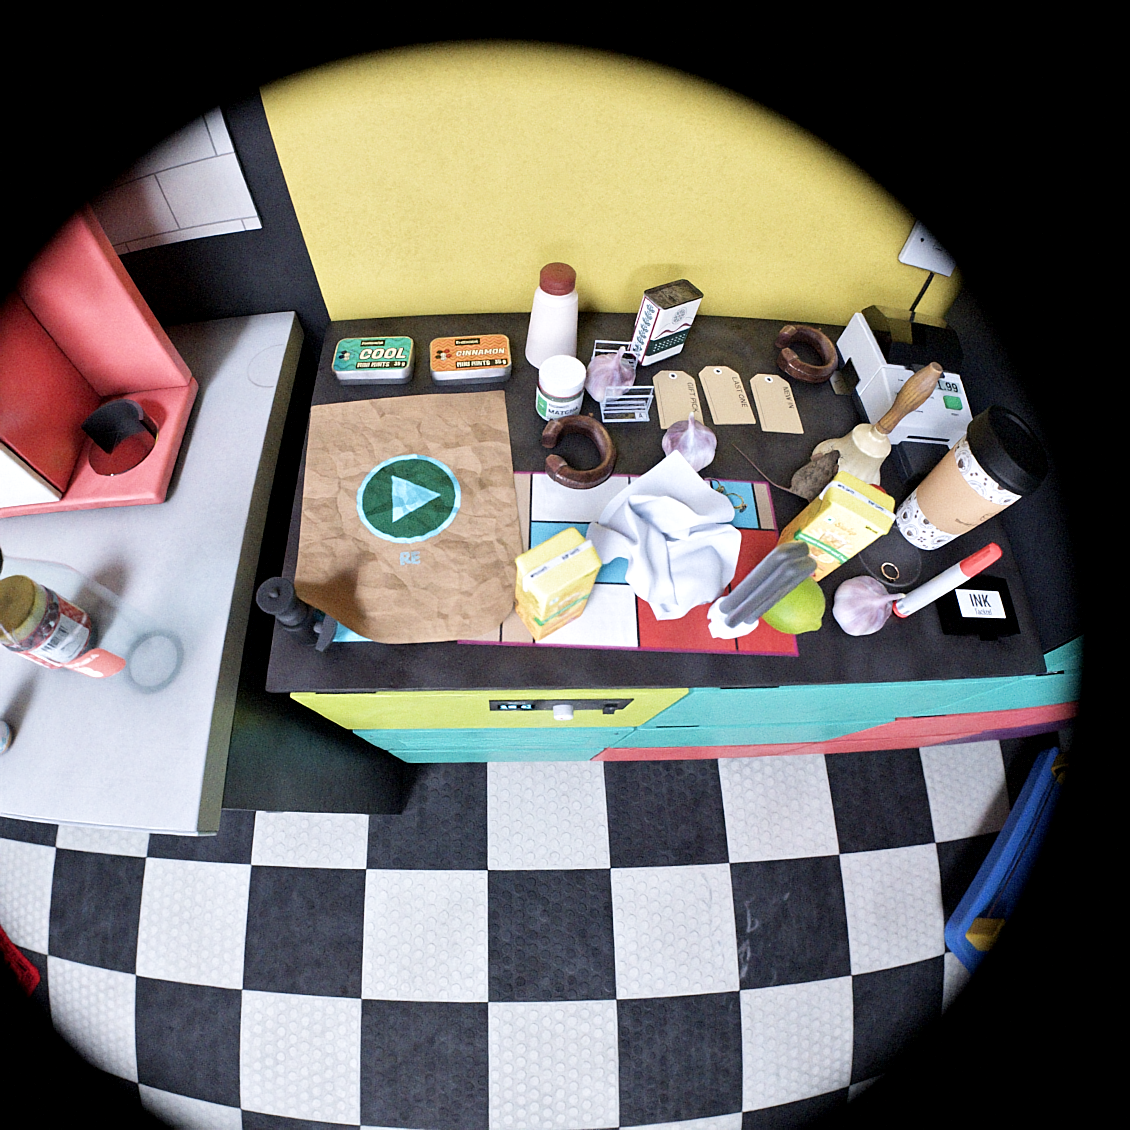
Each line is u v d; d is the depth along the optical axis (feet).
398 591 1.627
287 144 1.416
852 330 1.835
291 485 2.049
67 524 1.696
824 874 3.929
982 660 1.512
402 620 1.591
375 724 2.166
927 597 1.433
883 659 1.525
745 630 1.416
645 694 1.661
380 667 1.555
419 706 1.819
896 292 1.854
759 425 1.846
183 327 2.030
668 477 1.699
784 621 1.441
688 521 1.555
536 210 1.676
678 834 4.088
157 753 1.411
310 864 4.068
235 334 1.995
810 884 3.908
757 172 1.487
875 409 1.759
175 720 1.444
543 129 1.413
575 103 1.329
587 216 1.692
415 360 1.988
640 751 3.153
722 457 1.796
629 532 1.563
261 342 1.969
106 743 1.422
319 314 2.065
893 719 2.335
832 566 1.518
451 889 3.988
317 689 1.536
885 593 1.468
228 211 1.593
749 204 1.604
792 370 1.889
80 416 1.690
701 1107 3.360
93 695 1.474
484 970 3.776
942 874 3.862
